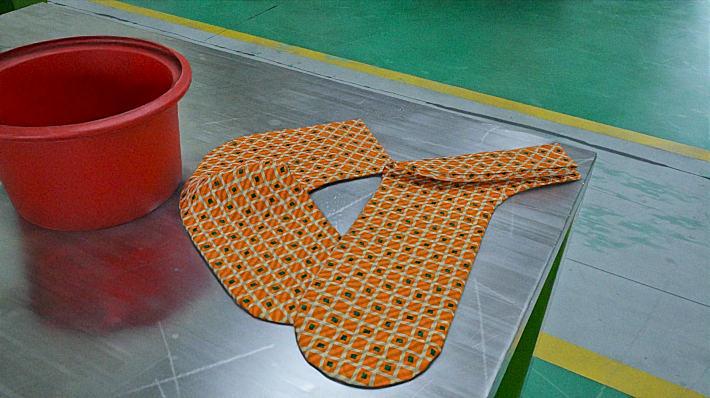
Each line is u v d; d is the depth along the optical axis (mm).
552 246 435
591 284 1572
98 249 417
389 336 356
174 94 413
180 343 353
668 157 2094
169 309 374
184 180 486
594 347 1402
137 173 423
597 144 2151
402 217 449
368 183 491
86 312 370
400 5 3285
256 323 367
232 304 379
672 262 1651
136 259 410
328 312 367
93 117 513
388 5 3279
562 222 457
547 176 500
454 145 543
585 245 1698
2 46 688
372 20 3086
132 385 329
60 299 378
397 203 463
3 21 750
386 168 492
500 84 2524
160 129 426
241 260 406
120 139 400
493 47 2846
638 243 1712
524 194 485
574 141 2163
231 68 660
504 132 565
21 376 331
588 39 2967
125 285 390
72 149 388
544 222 457
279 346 354
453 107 2344
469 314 379
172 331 360
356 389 331
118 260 408
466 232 437
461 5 3316
